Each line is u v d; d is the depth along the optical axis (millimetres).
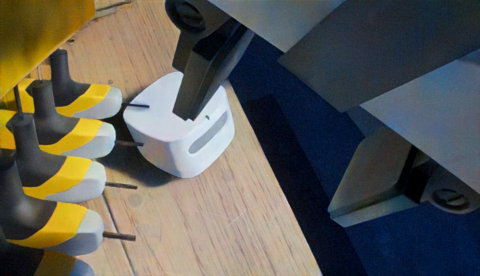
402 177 96
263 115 1469
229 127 301
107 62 343
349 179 127
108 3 369
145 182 312
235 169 343
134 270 284
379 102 54
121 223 293
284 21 52
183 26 91
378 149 120
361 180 117
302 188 1400
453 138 51
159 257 292
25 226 217
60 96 277
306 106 1560
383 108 55
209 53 92
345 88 54
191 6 84
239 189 337
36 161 238
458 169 56
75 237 220
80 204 288
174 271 292
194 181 327
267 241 326
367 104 56
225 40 94
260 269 314
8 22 173
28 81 287
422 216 1539
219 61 94
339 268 1321
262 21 54
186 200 318
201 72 97
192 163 282
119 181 305
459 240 1557
